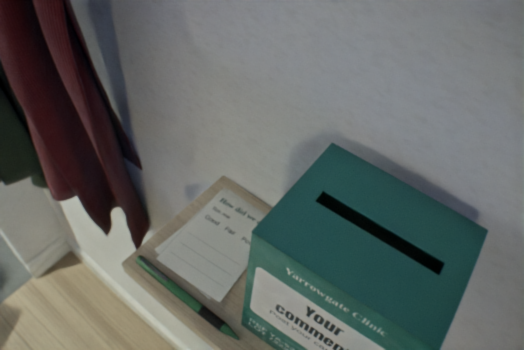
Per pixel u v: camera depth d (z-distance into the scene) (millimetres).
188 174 597
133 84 549
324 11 305
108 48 537
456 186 320
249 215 490
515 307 348
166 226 474
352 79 327
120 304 1495
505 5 221
